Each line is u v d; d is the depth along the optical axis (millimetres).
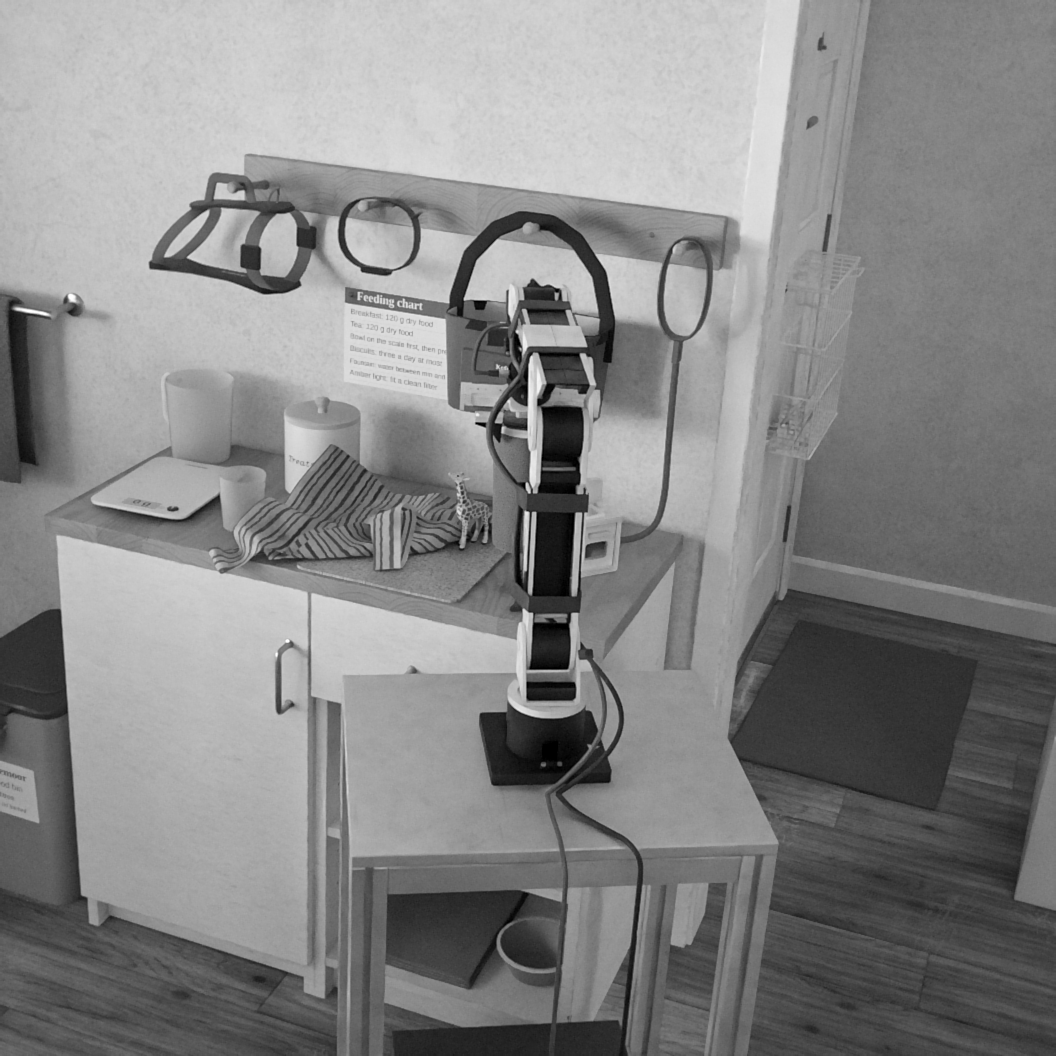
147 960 2603
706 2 2135
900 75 3586
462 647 2163
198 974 2578
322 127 2416
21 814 2657
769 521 3738
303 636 2260
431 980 2468
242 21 2401
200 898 2533
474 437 2516
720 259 2242
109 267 2658
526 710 1758
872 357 3848
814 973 2672
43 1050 2395
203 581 2292
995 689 3678
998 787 3270
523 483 1763
